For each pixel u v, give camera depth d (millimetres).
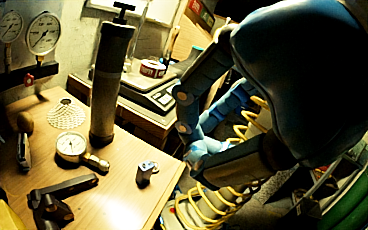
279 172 1285
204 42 1040
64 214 143
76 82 462
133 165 308
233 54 60
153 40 949
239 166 64
